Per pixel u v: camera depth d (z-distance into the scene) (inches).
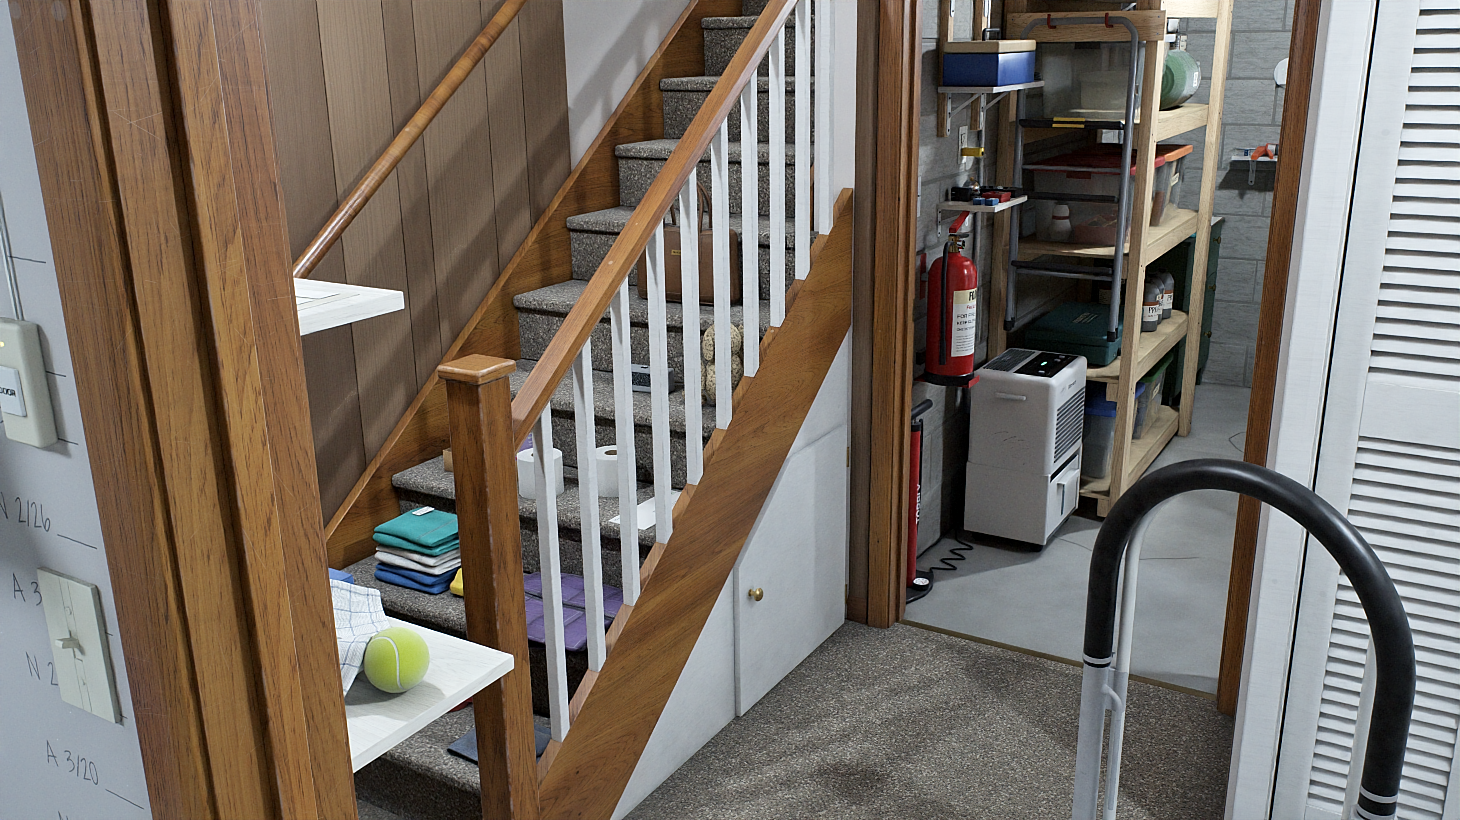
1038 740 117.69
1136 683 127.59
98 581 35.71
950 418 162.93
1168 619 141.31
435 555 114.99
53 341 33.66
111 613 35.79
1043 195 157.15
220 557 34.38
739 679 121.00
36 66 29.81
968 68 138.94
